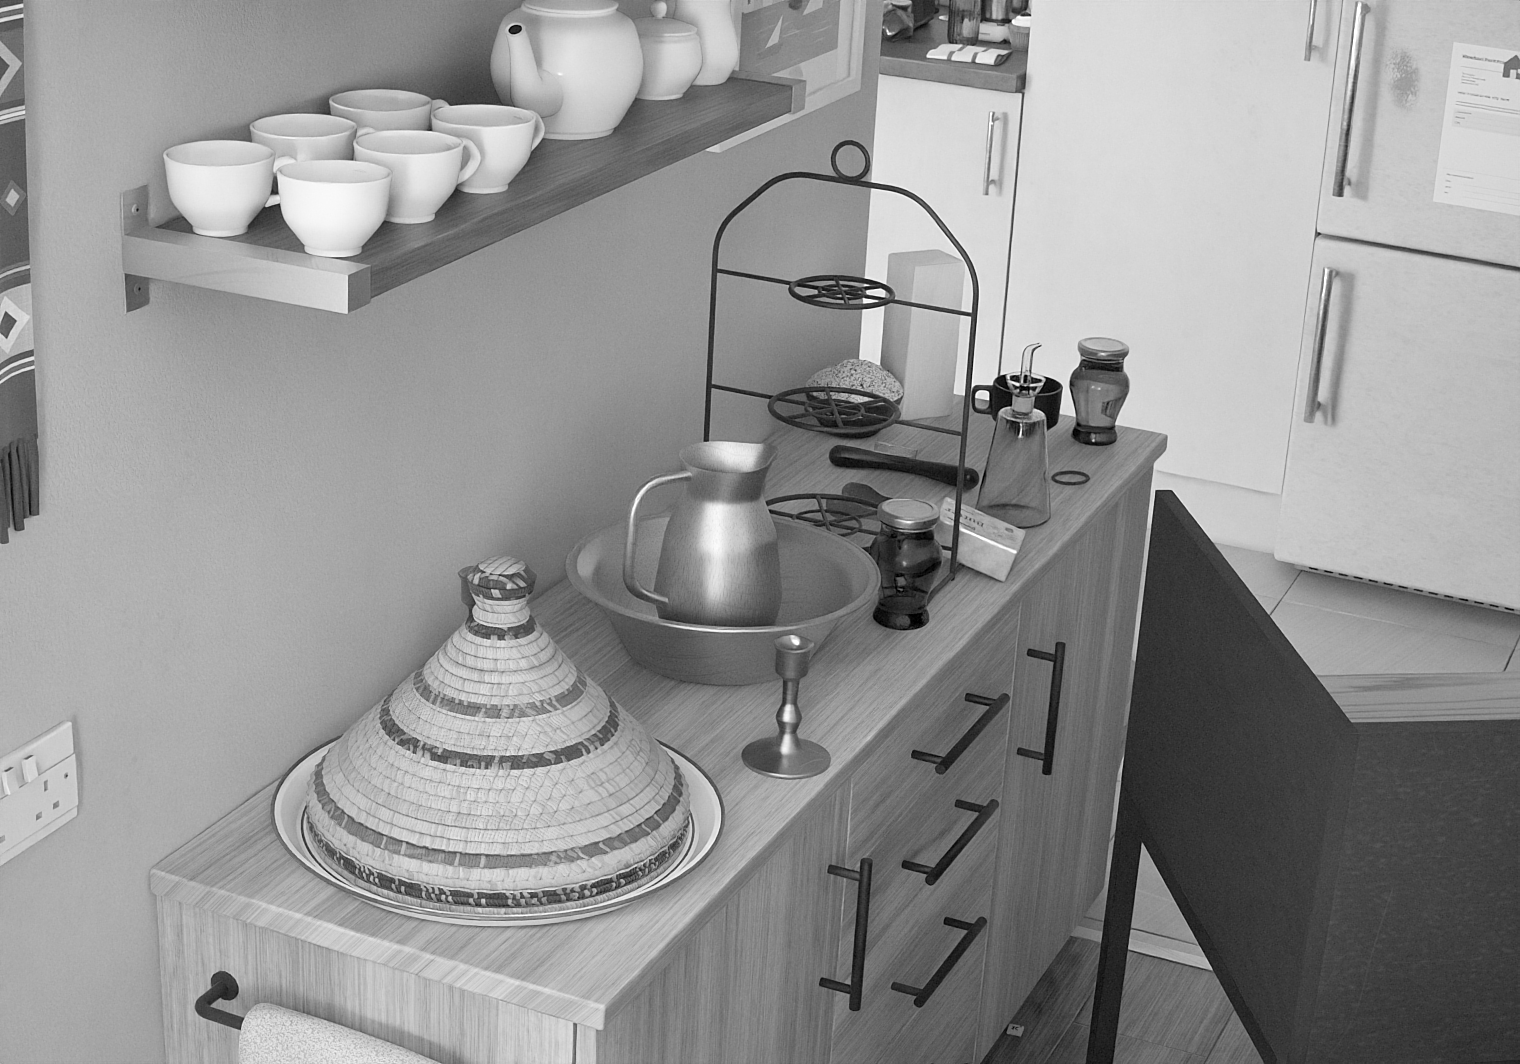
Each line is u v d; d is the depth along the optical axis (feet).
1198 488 17.209
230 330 7.163
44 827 6.769
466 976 6.928
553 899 7.146
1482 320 15.552
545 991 6.832
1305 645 15.769
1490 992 7.607
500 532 8.900
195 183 6.528
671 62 8.276
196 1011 7.226
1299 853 7.519
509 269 8.576
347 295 6.375
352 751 7.430
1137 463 10.848
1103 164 16.532
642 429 9.788
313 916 7.111
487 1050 7.027
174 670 7.245
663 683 8.625
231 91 6.927
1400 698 9.138
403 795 7.212
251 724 7.676
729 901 7.458
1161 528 8.875
